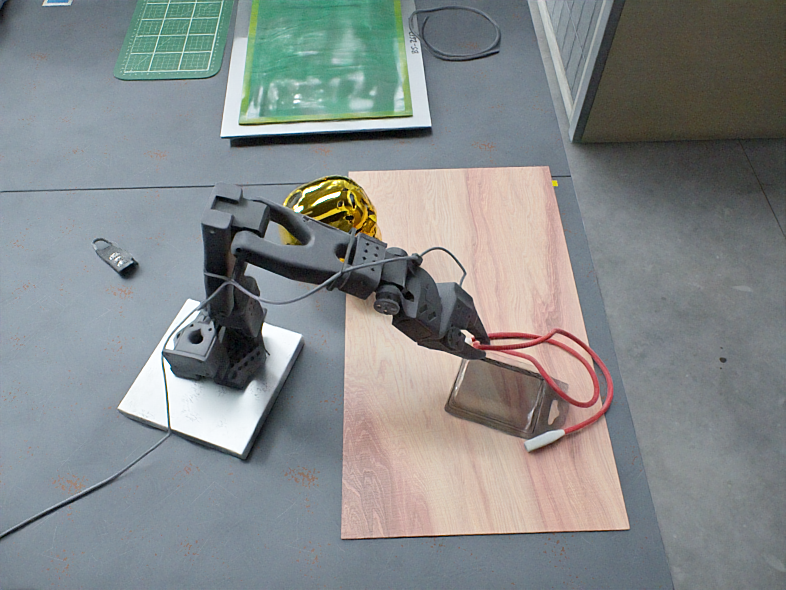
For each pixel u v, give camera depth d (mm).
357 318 768
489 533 628
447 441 681
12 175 910
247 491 656
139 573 612
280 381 710
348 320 767
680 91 1701
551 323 763
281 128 935
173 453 679
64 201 882
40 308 783
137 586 606
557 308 775
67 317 776
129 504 649
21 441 687
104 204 878
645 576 608
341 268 550
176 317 754
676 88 1692
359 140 946
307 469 668
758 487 1289
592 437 683
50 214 869
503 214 859
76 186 897
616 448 679
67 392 720
